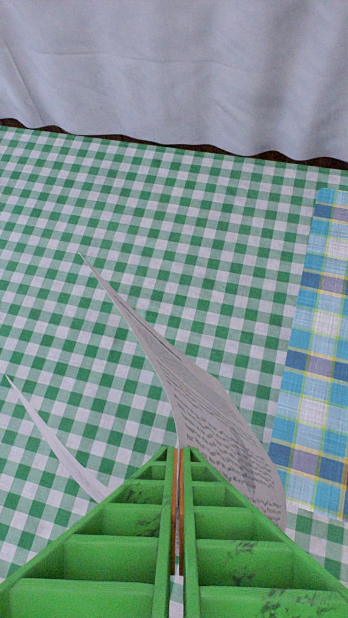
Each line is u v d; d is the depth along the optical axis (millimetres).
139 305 653
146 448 564
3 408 607
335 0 493
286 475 532
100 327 644
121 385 603
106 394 600
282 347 602
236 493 95
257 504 216
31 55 686
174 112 713
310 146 705
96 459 565
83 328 647
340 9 498
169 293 656
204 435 166
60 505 546
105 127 794
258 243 677
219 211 710
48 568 70
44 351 637
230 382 589
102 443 573
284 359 595
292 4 512
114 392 600
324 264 648
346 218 677
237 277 655
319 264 648
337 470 529
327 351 592
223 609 61
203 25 567
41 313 665
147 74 653
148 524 87
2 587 62
